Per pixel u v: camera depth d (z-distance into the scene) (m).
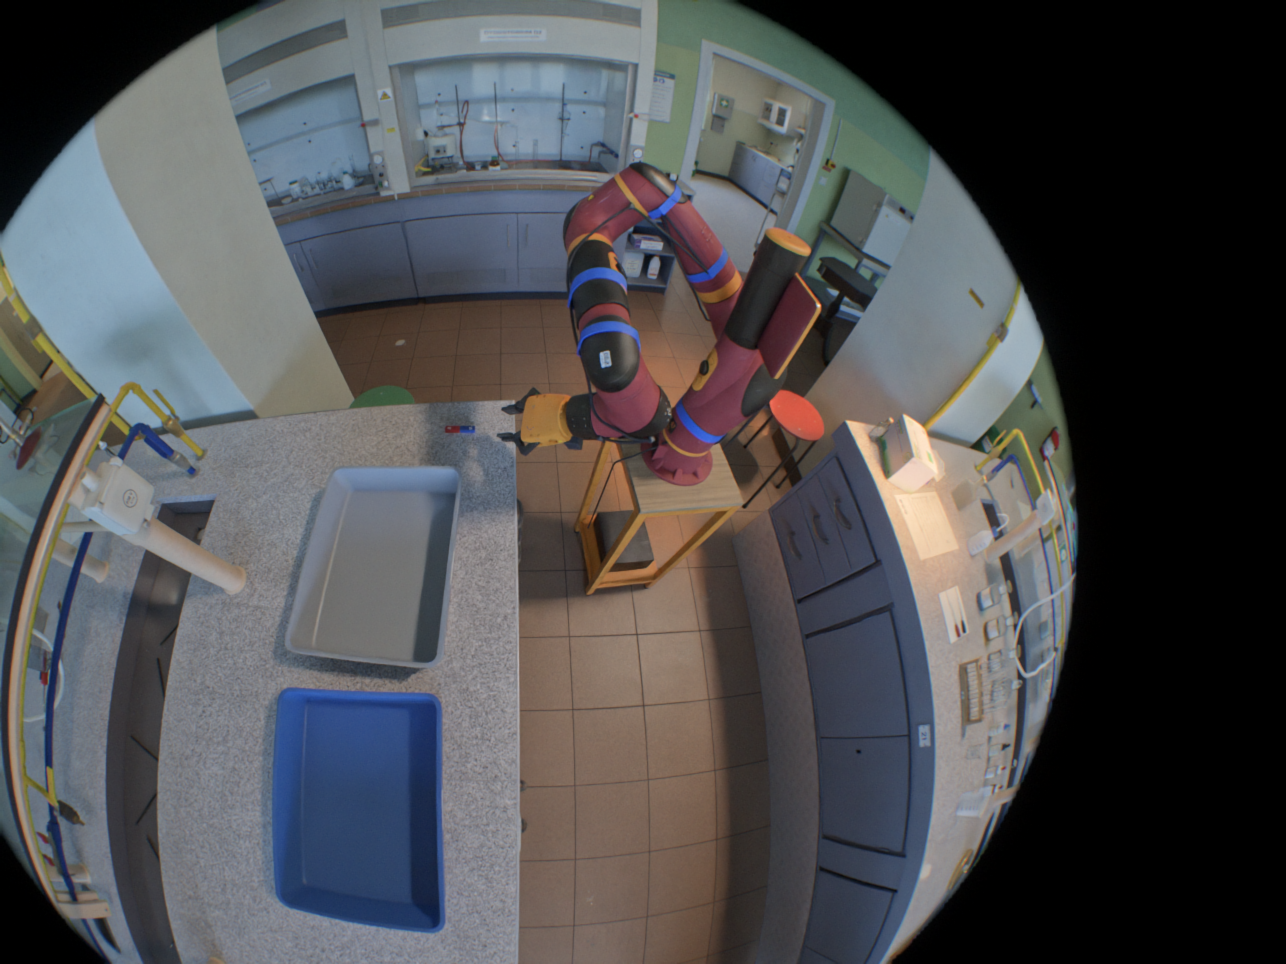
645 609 1.555
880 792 0.626
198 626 0.701
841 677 0.918
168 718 0.608
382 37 0.836
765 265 0.442
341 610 0.708
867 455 0.835
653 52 0.876
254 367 0.990
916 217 0.557
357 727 0.611
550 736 1.353
